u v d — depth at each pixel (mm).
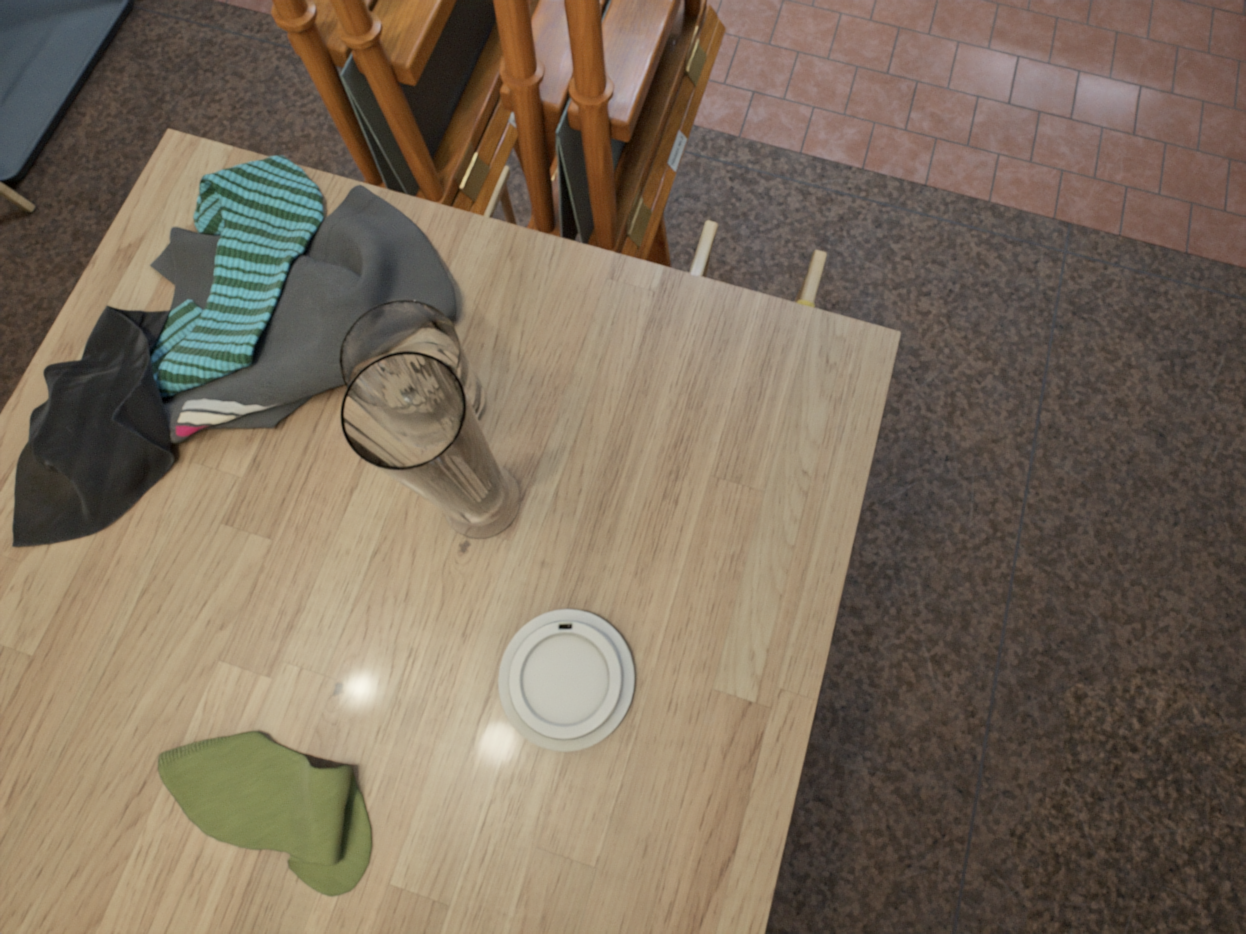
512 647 493
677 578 515
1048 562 1442
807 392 555
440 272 571
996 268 1625
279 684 495
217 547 521
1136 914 1270
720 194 1678
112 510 523
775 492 533
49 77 1762
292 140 1718
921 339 1577
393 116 674
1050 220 1660
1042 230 1653
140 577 515
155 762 481
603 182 673
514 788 477
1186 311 1597
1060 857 1295
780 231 1651
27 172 1692
